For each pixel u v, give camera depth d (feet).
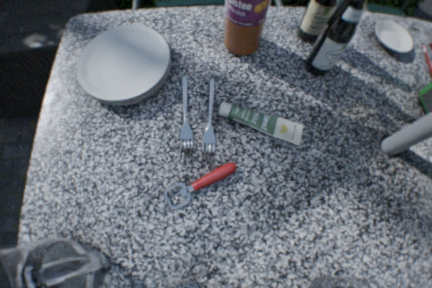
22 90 3.367
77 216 1.318
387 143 1.473
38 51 2.576
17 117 4.210
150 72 1.560
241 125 1.534
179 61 1.701
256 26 1.463
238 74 1.671
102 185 1.384
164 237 1.292
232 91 1.621
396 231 1.312
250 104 1.589
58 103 1.571
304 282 1.220
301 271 1.240
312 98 1.614
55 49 2.584
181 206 1.337
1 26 2.662
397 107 1.609
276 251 1.276
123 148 1.466
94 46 1.611
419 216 1.342
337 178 1.423
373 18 1.924
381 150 1.491
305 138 1.510
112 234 1.290
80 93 1.600
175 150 1.467
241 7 1.323
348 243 1.291
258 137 1.507
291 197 1.380
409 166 1.456
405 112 1.597
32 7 2.762
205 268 1.241
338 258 1.263
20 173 3.836
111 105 1.569
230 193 1.382
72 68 1.674
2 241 3.424
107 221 1.314
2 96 3.434
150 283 1.208
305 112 1.575
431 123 1.115
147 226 1.310
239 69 1.686
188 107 1.573
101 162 1.432
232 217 1.336
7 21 2.689
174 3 3.289
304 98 1.613
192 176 1.413
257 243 1.290
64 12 2.705
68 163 1.425
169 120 1.538
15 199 3.678
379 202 1.373
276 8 1.914
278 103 1.595
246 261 1.257
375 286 1.207
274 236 1.304
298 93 1.626
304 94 1.624
